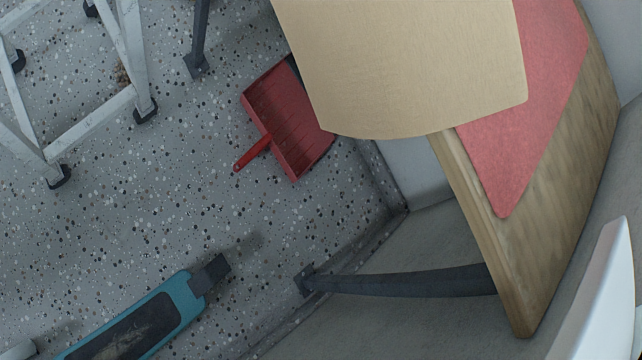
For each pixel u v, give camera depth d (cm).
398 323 53.7
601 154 33.0
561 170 31.5
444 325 42.6
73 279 91.3
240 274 98.1
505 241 28.3
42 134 103.1
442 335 40.9
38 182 98.5
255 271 98.8
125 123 107.9
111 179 102.1
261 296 96.7
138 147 106.2
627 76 34.8
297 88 117.7
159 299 86.9
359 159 113.0
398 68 33.6
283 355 76.0
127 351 81.1
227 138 110.4
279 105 115.2
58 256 92.7
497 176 30.0
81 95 108.7
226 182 106.2
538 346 23.4
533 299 26.4
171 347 89.0
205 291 88.1
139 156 105.4
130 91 90.3
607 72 37.8
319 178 109.7
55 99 107.1
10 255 90.1
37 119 104.3
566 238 28.8
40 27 113.6
